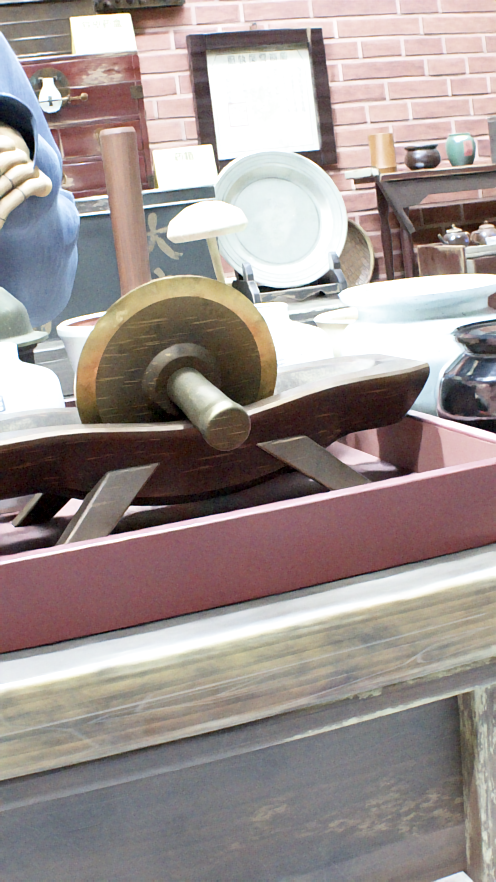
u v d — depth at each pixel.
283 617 0.546
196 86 2.341
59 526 0.729
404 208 2.389
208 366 0.691
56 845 0.561
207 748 0.542
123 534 0.554
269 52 2.395
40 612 0.538
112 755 0.528
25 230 1.037
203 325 0.688
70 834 0.563
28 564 0.534
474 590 0.568
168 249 1.988
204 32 2.354
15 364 0.778
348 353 0.855
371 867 0.623
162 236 1.982
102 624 0.549
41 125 1.188
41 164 1.030
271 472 0.700
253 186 2.125
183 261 2.001
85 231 1.937
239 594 0.570
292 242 2.129
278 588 0.576
